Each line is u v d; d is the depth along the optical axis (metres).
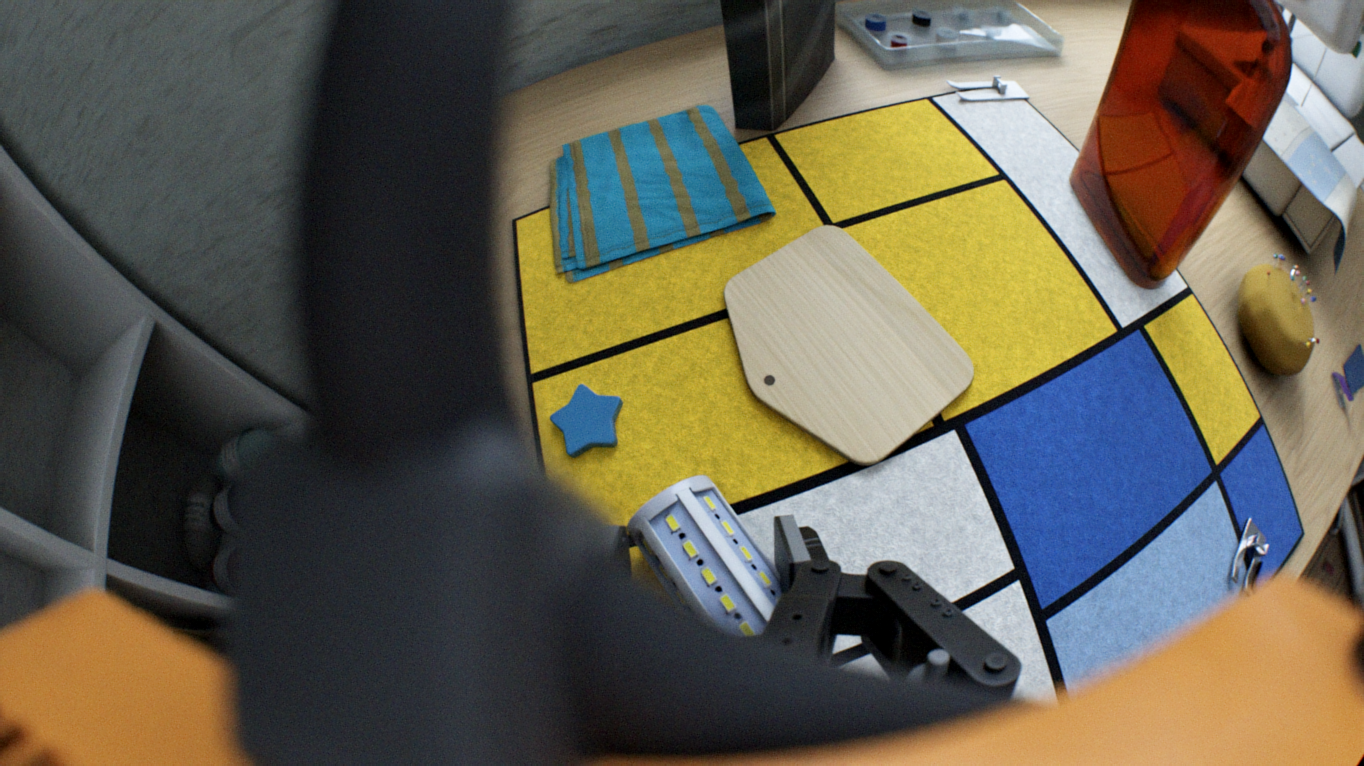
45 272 0.273
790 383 0.209
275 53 0.310
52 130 0.204
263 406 0.630
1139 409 0.166
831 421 0.197
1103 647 0.122
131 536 0.438
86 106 0.221
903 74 0.322
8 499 0.202
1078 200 0.232
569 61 0.426
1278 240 0.178
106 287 0.347
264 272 0.494
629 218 0.279
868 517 0.179
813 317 0.223
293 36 0.306
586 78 0.390
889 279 0.225
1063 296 0.205
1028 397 0.186
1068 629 0.132
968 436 0.185
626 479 0.207
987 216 0.239
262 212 0.431
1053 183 0.242
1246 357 0.157
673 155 0.301
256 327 0.557
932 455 0.185
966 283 0.221
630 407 0.224
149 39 0.225
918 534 0.171
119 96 0.242
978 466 0.178
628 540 0.193
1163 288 0.191
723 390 0.220
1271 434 0.130
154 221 0.366
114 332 0.398
